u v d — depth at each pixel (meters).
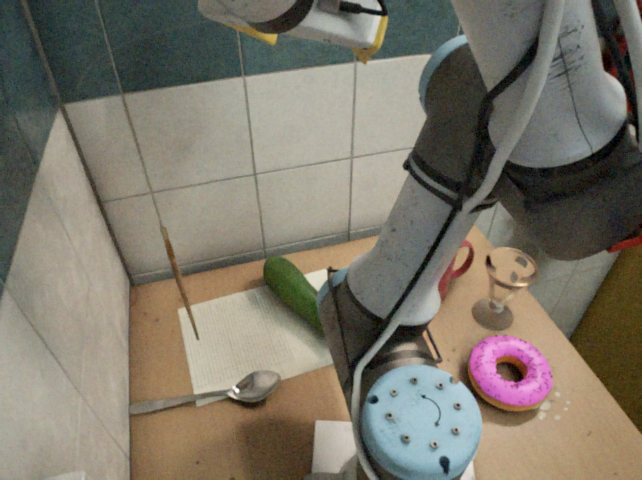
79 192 0.556
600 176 0.209
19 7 0.446
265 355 0.631
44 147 0.458
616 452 0.517
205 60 0.556
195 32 0.531
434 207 0.340
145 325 0.671
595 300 1.240
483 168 0.275
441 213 0.340
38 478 0.302
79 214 0.539
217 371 0.613
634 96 0.192
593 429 0.540
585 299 1.239
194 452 0.532
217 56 0.557
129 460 0.528
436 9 0.594
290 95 0.617
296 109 0.633
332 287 0.452
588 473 0.501
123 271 0.712
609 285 1.181
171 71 0.553
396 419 0.337
